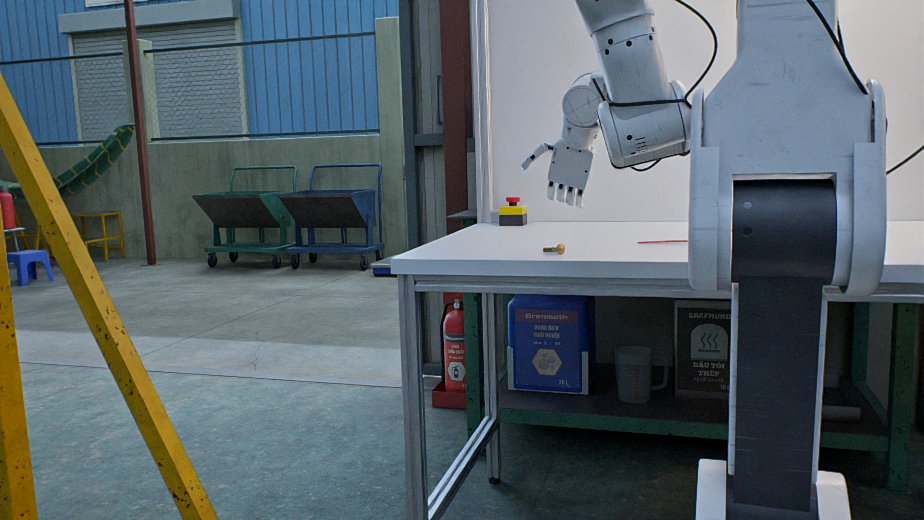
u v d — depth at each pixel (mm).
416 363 1566
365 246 6833
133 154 7796
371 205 6763
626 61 1013
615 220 2143
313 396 3211
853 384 2621
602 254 1500
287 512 2174
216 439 2755
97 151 7230
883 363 2710
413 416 1587
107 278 6613
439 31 3206
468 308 2475
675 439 2623
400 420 2891
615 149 1071
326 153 7160
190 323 4706
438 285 1528
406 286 1556
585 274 1431
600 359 3009
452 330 2987
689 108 1039
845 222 874
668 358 2930
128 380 1423
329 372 3557
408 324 1567
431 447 2619
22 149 1422
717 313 2472
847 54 1921
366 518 2124
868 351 2718
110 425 2934
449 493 1801
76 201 8095
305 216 6722
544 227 2041
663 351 2932
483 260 1483
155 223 7849
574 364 2587
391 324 4509
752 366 970
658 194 2100
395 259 1534
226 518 2149
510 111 2181
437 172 3300
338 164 7074
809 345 938
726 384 2497
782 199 905
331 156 7150
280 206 6935
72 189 7718
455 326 2981
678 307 2506
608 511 2121
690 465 2408
